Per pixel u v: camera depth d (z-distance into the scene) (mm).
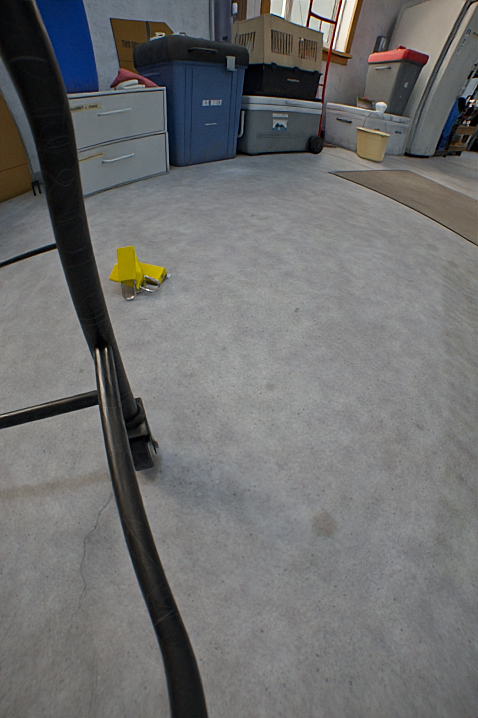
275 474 441
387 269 831
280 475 440
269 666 262
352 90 2502
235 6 1065
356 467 446
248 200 1128
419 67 2063
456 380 561
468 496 394
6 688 247
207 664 263
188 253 837
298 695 246
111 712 237
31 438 457
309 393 538
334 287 750
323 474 440
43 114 144
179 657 132
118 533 372
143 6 1283
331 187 1335
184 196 1154
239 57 1158
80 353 587
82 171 1121
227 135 1501
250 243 882
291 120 1657
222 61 1129
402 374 569
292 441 477
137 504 201
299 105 1593
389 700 246
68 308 680
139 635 280
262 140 1660
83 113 945
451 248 1012
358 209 1152
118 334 623
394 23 2325
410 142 2654
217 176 1359
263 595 324
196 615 303
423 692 251
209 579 338
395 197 1344
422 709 245
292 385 548
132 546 180
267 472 443
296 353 599
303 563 352
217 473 441
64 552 342
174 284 738
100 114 972
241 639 283
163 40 1002
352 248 899
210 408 514
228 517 397
